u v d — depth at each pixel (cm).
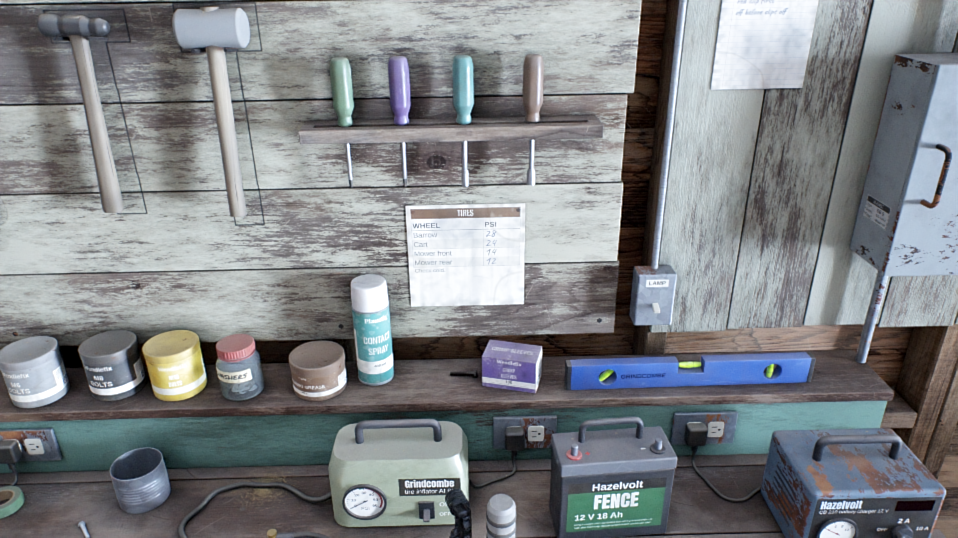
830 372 130.2
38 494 125.0
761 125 116.8
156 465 126.0
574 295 129.8
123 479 124.0
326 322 131.2
